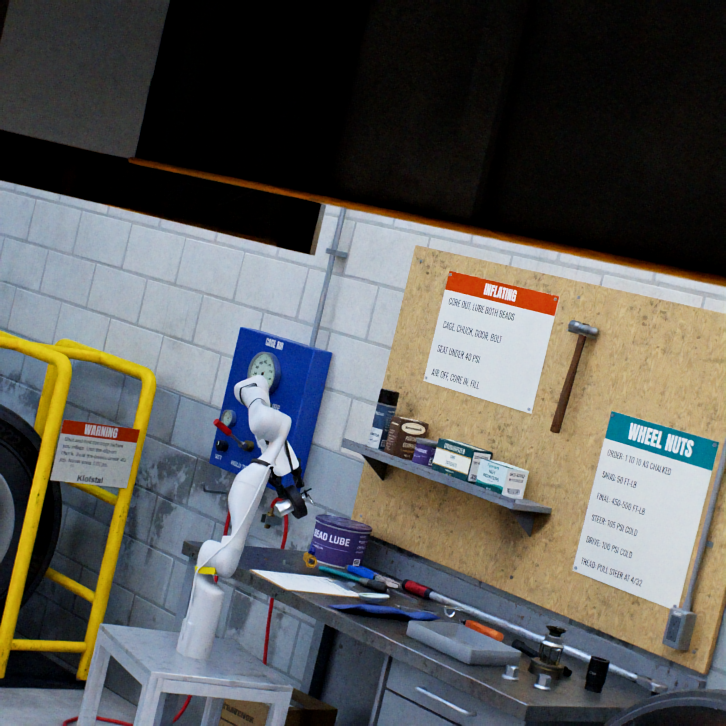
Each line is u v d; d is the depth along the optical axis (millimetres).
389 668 5234
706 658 5186
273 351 6743
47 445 7014
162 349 7437
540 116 1425
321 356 6594
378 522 6292
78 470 7108
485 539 5899
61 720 6829
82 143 1841
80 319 7930
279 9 1677
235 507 5280
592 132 1381
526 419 5834
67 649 7253
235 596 6865
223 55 1734
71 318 7986
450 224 1442
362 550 6159
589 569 5551
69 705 7048
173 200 1764
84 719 5402
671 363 5423
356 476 6445
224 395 6932
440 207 1499
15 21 1820
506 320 5956
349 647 6306
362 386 6484
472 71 1491
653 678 5307
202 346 7237
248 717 5924
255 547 6142
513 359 5909
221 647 5465
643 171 1338
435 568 6060
